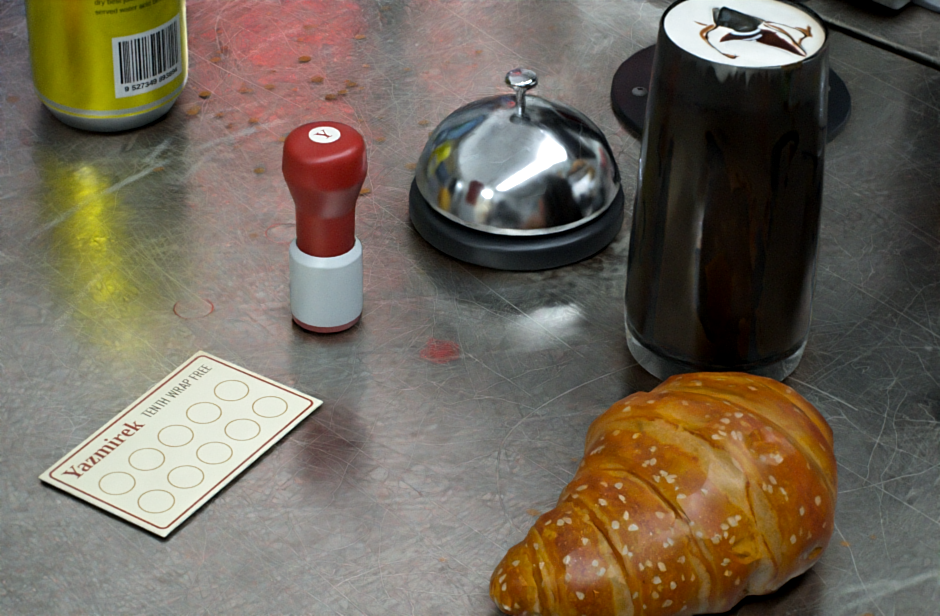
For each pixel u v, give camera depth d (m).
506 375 0.883
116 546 0.800
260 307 0.915
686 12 0.836
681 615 0.762
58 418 0.856
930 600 0.786
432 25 1.101
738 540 0.758
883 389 0.881
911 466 0.844
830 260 0.950
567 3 1.121
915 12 1.124
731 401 0.785
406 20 1.104
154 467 0.832
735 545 0.758
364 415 0.862
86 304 0.914
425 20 1.105
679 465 0.764
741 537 0.758
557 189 0.926
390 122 1.029
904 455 0.849
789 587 0.791
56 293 0.919
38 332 0.898
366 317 0.911
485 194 0.925
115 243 0.949
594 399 0.872
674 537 0.755
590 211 0.935
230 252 0.945
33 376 0.876
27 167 0.994
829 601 0.785
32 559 0.793
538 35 1.095
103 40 0.982
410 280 0.932
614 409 0.796
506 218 0.925
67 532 0.805
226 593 0.782
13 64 1.064
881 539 0.811
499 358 0.892
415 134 1.021
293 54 1.076
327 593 0.784
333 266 0.884
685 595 0.757
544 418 0.862
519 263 0.932
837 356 0.897
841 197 0.988
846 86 1.064
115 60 0.988
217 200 0.976
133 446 0.841
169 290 0.923
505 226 0.926
